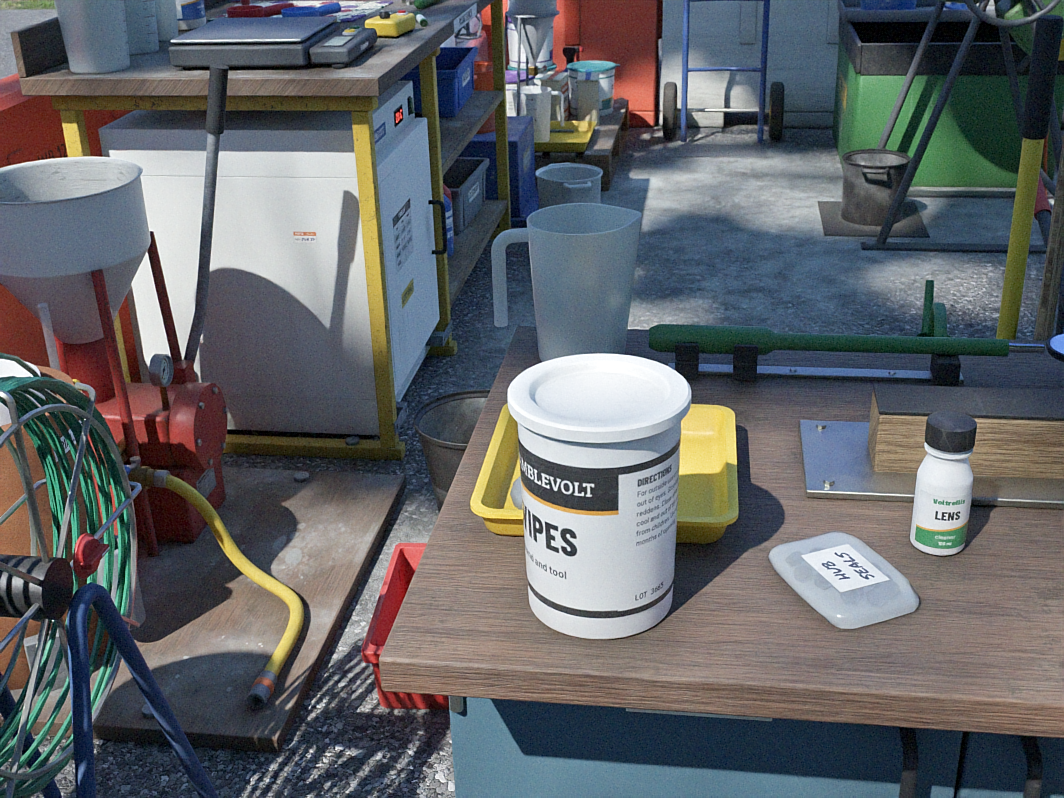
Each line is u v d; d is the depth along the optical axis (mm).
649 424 839
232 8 2923
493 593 974
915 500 1004
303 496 2663
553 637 920
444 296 3331
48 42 2623
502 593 974
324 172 2662
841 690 859
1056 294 1897
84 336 2388
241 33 2588
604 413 871
